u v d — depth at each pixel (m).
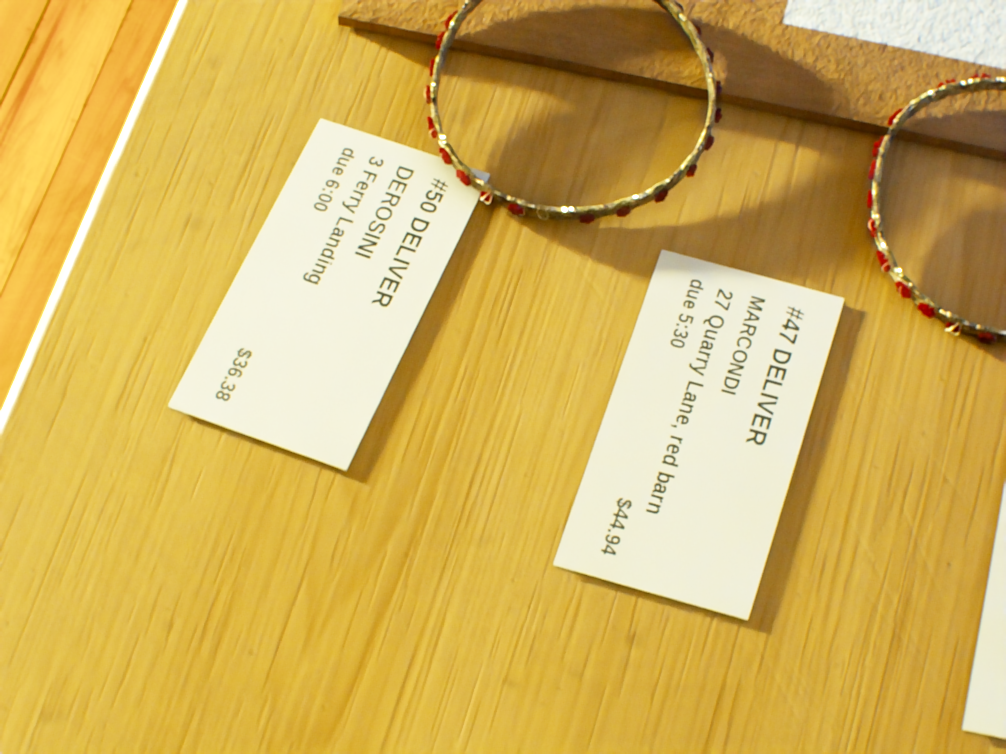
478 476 0.550
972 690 0.526
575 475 0.551
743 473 0.550
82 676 0.527
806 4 0.608
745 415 0.557
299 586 0.537
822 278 0.575
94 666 0.528
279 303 0.570
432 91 0.591
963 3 0.609
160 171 0.588
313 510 0.546
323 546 0.542
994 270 0.577
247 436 0.555
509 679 0.527
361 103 0.598
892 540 0.543
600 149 0.592
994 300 0.573
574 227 0.581
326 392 0.559
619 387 0.560
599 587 0.538
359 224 0.581
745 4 0.608
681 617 0.534
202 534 0.543
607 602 0.536
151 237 0.579
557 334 0.568
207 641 0.531
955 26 0.605
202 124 0.595
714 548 0.541
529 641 0.531
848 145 0.593
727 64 0.599
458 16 0.600
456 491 0.548
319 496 0.548
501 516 0.546
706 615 0.535
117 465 0.551
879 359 0.565
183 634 0.532
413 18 0.605
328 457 0.551
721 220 0.583
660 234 0.581
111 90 1.813
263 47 0.606
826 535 0.544
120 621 0.533
